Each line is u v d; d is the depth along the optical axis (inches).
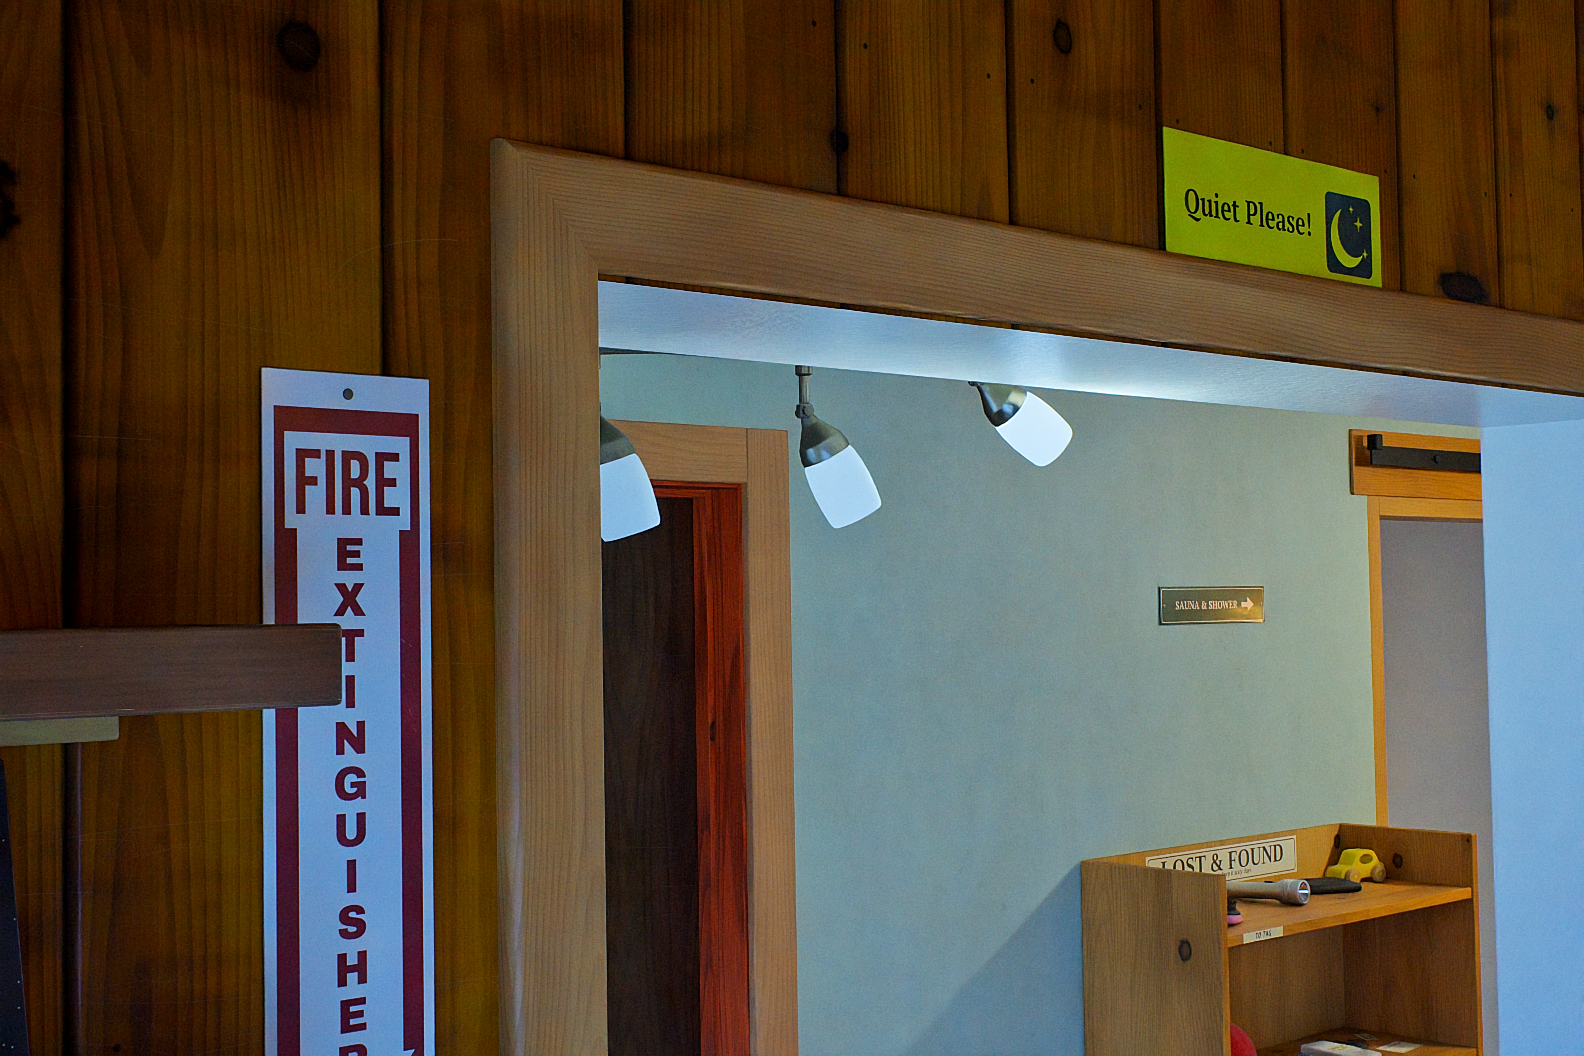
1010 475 133.30
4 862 36.91
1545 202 79.64
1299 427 155.52
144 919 40.40
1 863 36.87
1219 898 127.22
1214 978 127.39
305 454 43.12
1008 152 58.89
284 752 42.49
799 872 119.45
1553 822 91.66
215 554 41.75
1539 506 92.42
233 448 42.12
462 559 45.73
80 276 40.10
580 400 47.46
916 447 127.55
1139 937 132.01
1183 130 64.27
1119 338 61.67
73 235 40.12
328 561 43.37
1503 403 82.95
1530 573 92.71
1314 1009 152.69
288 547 42.76
